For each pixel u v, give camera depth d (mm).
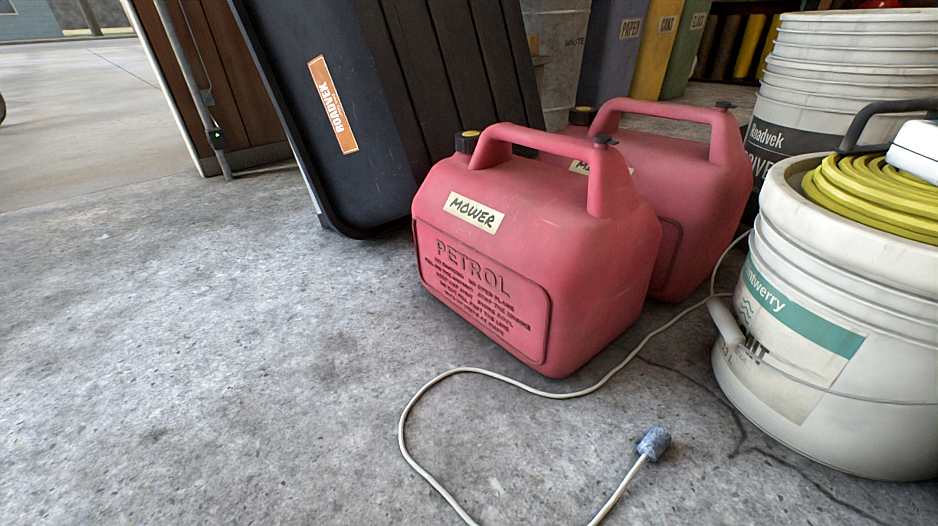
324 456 497
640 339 650
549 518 428
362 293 783
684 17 1963
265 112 1428
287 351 654
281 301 770
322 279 829
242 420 545
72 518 444
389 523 429
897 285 342
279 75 785
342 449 504
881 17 572
